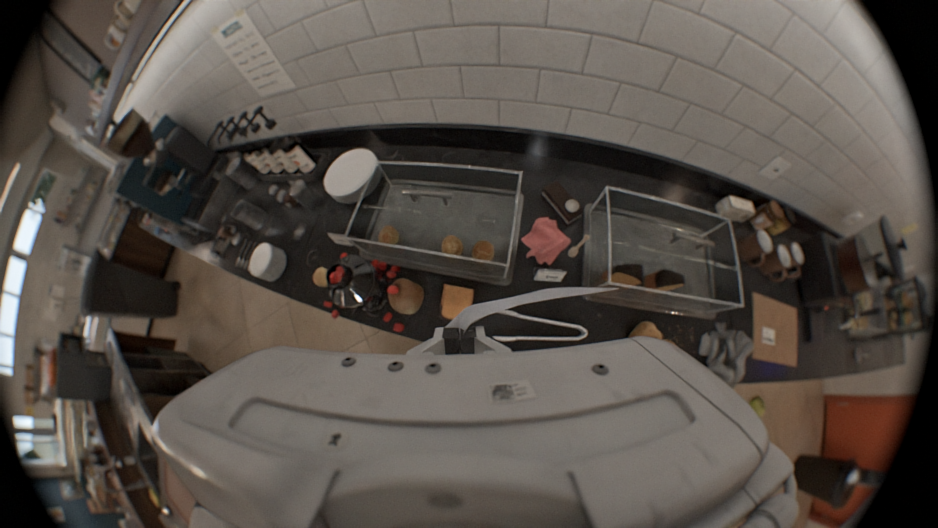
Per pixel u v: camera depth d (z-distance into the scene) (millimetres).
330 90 590
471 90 538
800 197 348
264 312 1674
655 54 302
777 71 165
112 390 669
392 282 611
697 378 52
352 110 667
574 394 61
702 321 447
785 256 366
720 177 477
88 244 1542
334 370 78
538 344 509
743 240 453
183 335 1753
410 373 78
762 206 445
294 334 1569
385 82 551
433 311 570
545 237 571
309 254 684
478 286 575
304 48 444
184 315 1842
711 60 247
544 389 65
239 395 56
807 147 226
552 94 490
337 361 84
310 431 51
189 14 254
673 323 464
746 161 393
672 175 558
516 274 572
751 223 482
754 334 389
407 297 518
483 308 149
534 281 559
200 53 391
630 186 606
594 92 446
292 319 1614
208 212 770
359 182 678
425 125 674
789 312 367
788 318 363
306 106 660
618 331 487
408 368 81
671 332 458
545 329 518
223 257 758
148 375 910
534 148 657
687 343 440
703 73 280
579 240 576
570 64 401
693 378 53
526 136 621
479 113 607
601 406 54
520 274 570
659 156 529
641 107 430
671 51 280
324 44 437
